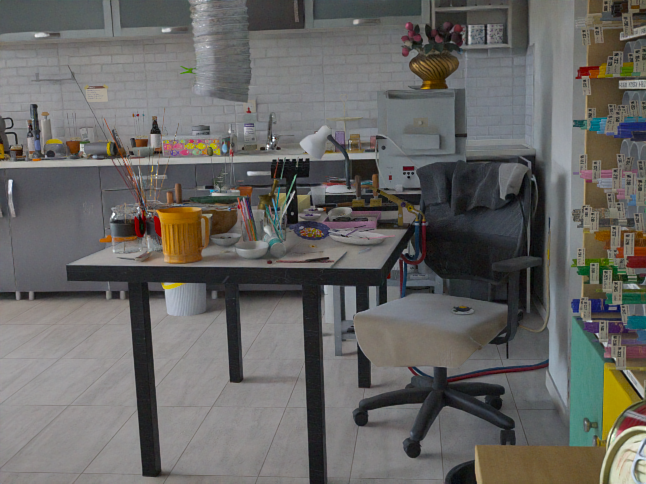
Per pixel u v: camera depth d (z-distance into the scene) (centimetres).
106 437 314.1
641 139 123.6
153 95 554.9
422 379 327.2
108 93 557.9
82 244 516.0
